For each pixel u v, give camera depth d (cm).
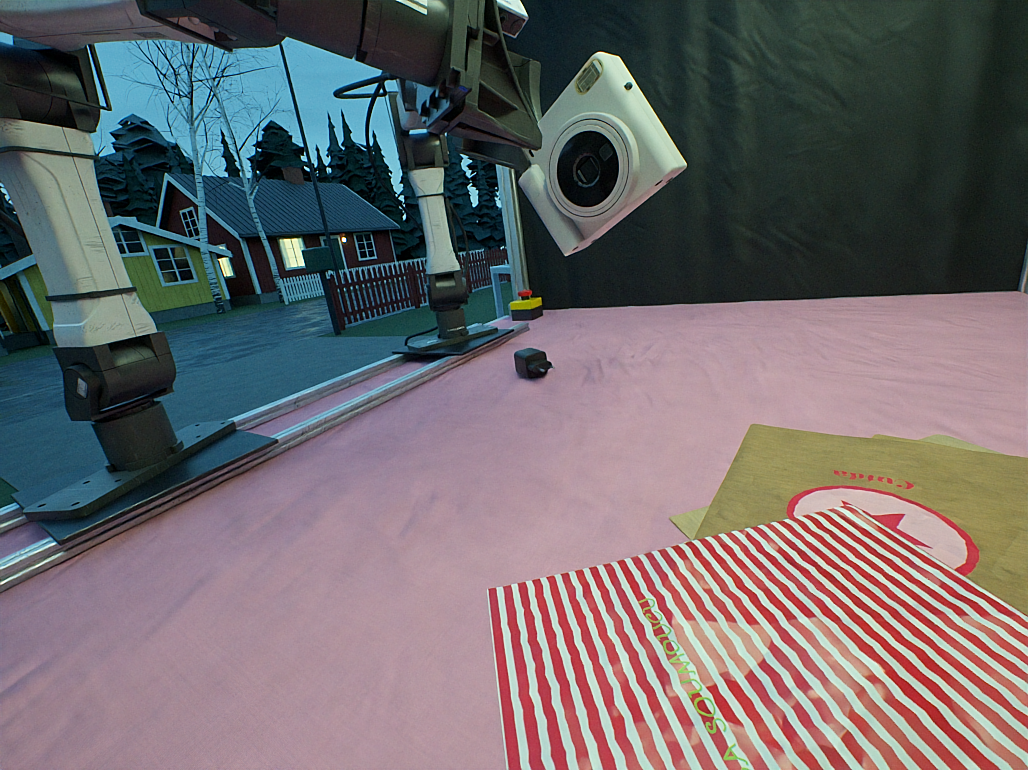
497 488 38.6
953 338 59.4
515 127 34.9
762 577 24.7
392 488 41.1
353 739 19.7
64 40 34.0
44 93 35.0
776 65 86.4
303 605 28.2
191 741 20.6
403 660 23.3
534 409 55.5
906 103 78.7
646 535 30.1
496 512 35.1
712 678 20.0
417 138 77.0
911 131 79.5
